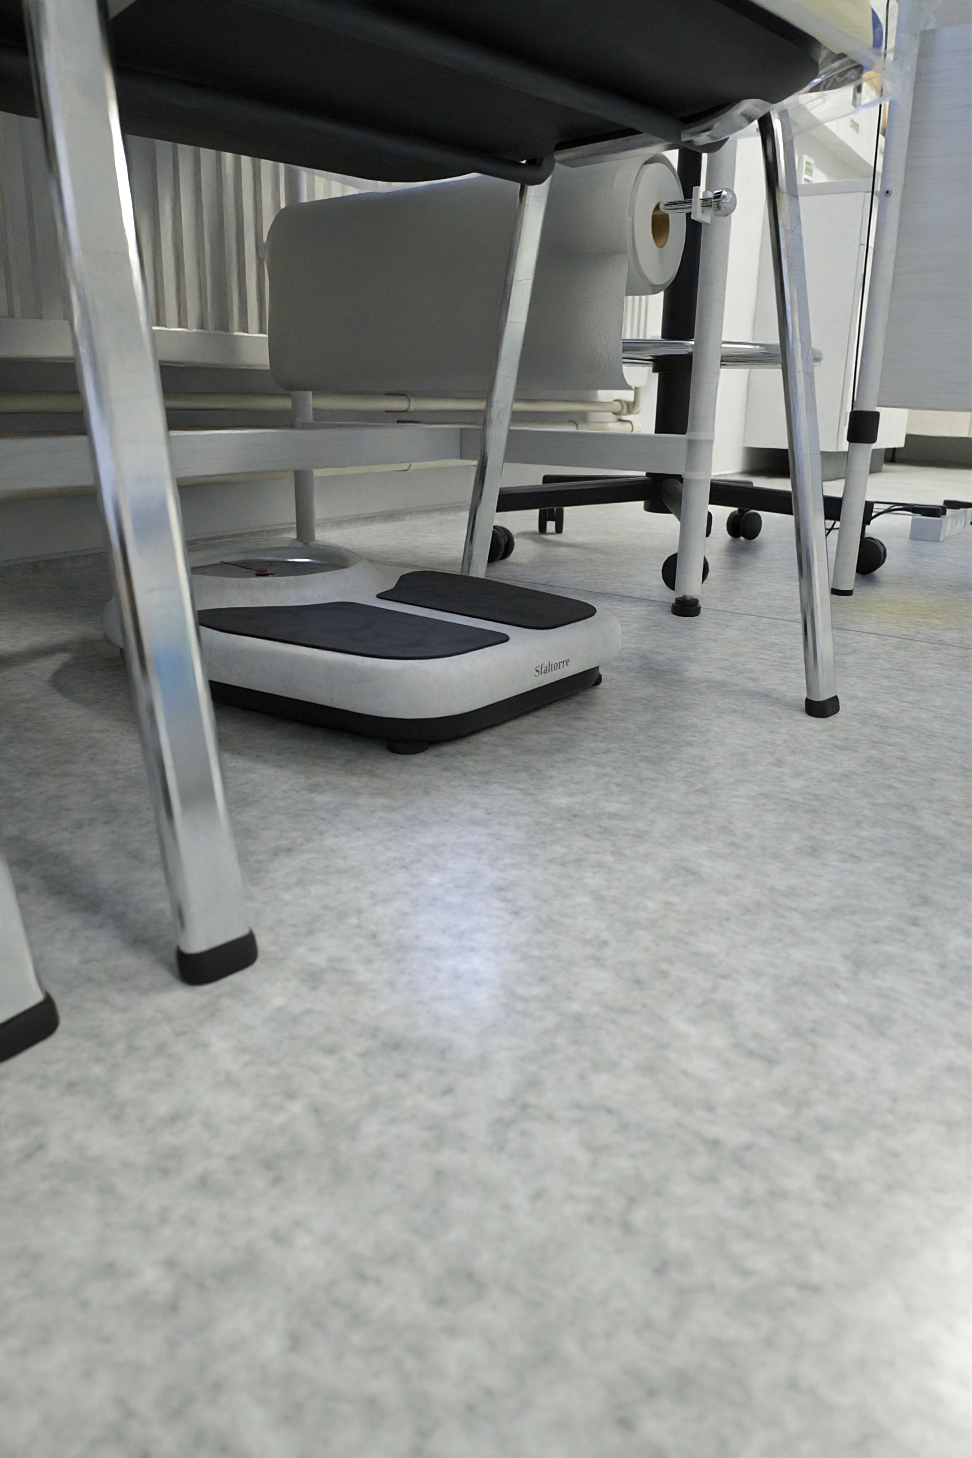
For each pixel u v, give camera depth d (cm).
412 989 36.6
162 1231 25.4
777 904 43.3
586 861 47.1
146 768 35.2
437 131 66.5
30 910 41.4
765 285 295.2
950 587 123.7
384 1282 24.1
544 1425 20.5
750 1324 23.0
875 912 42.7
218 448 85.0
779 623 100.0
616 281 88.6
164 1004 35.2
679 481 135.9
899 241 104.0
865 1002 36.1
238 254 121.7
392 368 106.4
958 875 46.2
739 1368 21.9
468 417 189.3
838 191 275.5
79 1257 24.4
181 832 35.5
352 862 46.6
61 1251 24.6
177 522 34.8
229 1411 20.6
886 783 57.6
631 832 50.4
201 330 119.0
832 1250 25.1
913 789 56.7
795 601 111.7
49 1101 30.0
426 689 58.1
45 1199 26.2
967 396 104.2
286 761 59.3
